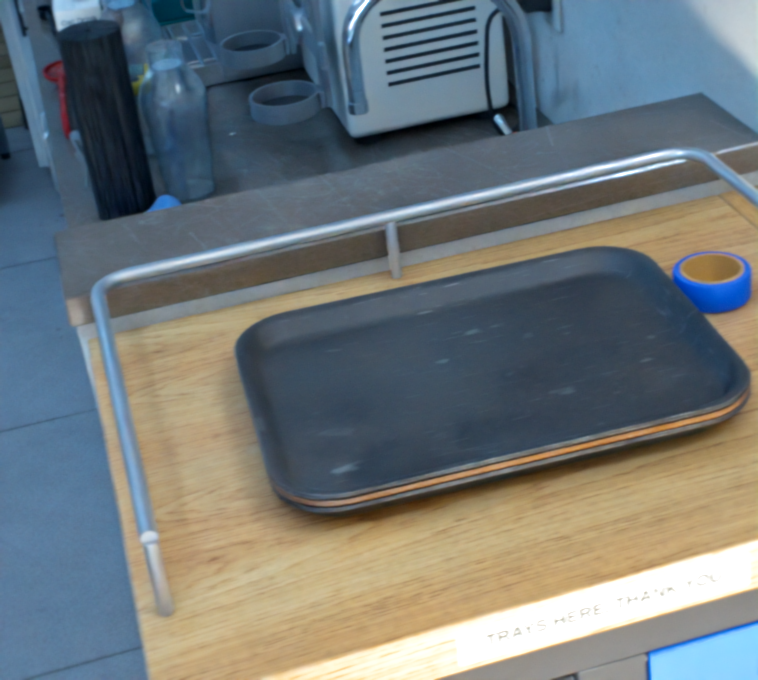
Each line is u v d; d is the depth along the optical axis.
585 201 1.377
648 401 1.090
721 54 1.463
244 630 0.942
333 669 0.913
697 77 1.529
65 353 3.471
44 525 2.890
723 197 1.399
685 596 0.966
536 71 2.041
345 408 1.126
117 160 1.839
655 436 1.040
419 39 1.954
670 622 0.985
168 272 1.265
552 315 1.213
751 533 0.970
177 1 2.482
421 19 1.941
